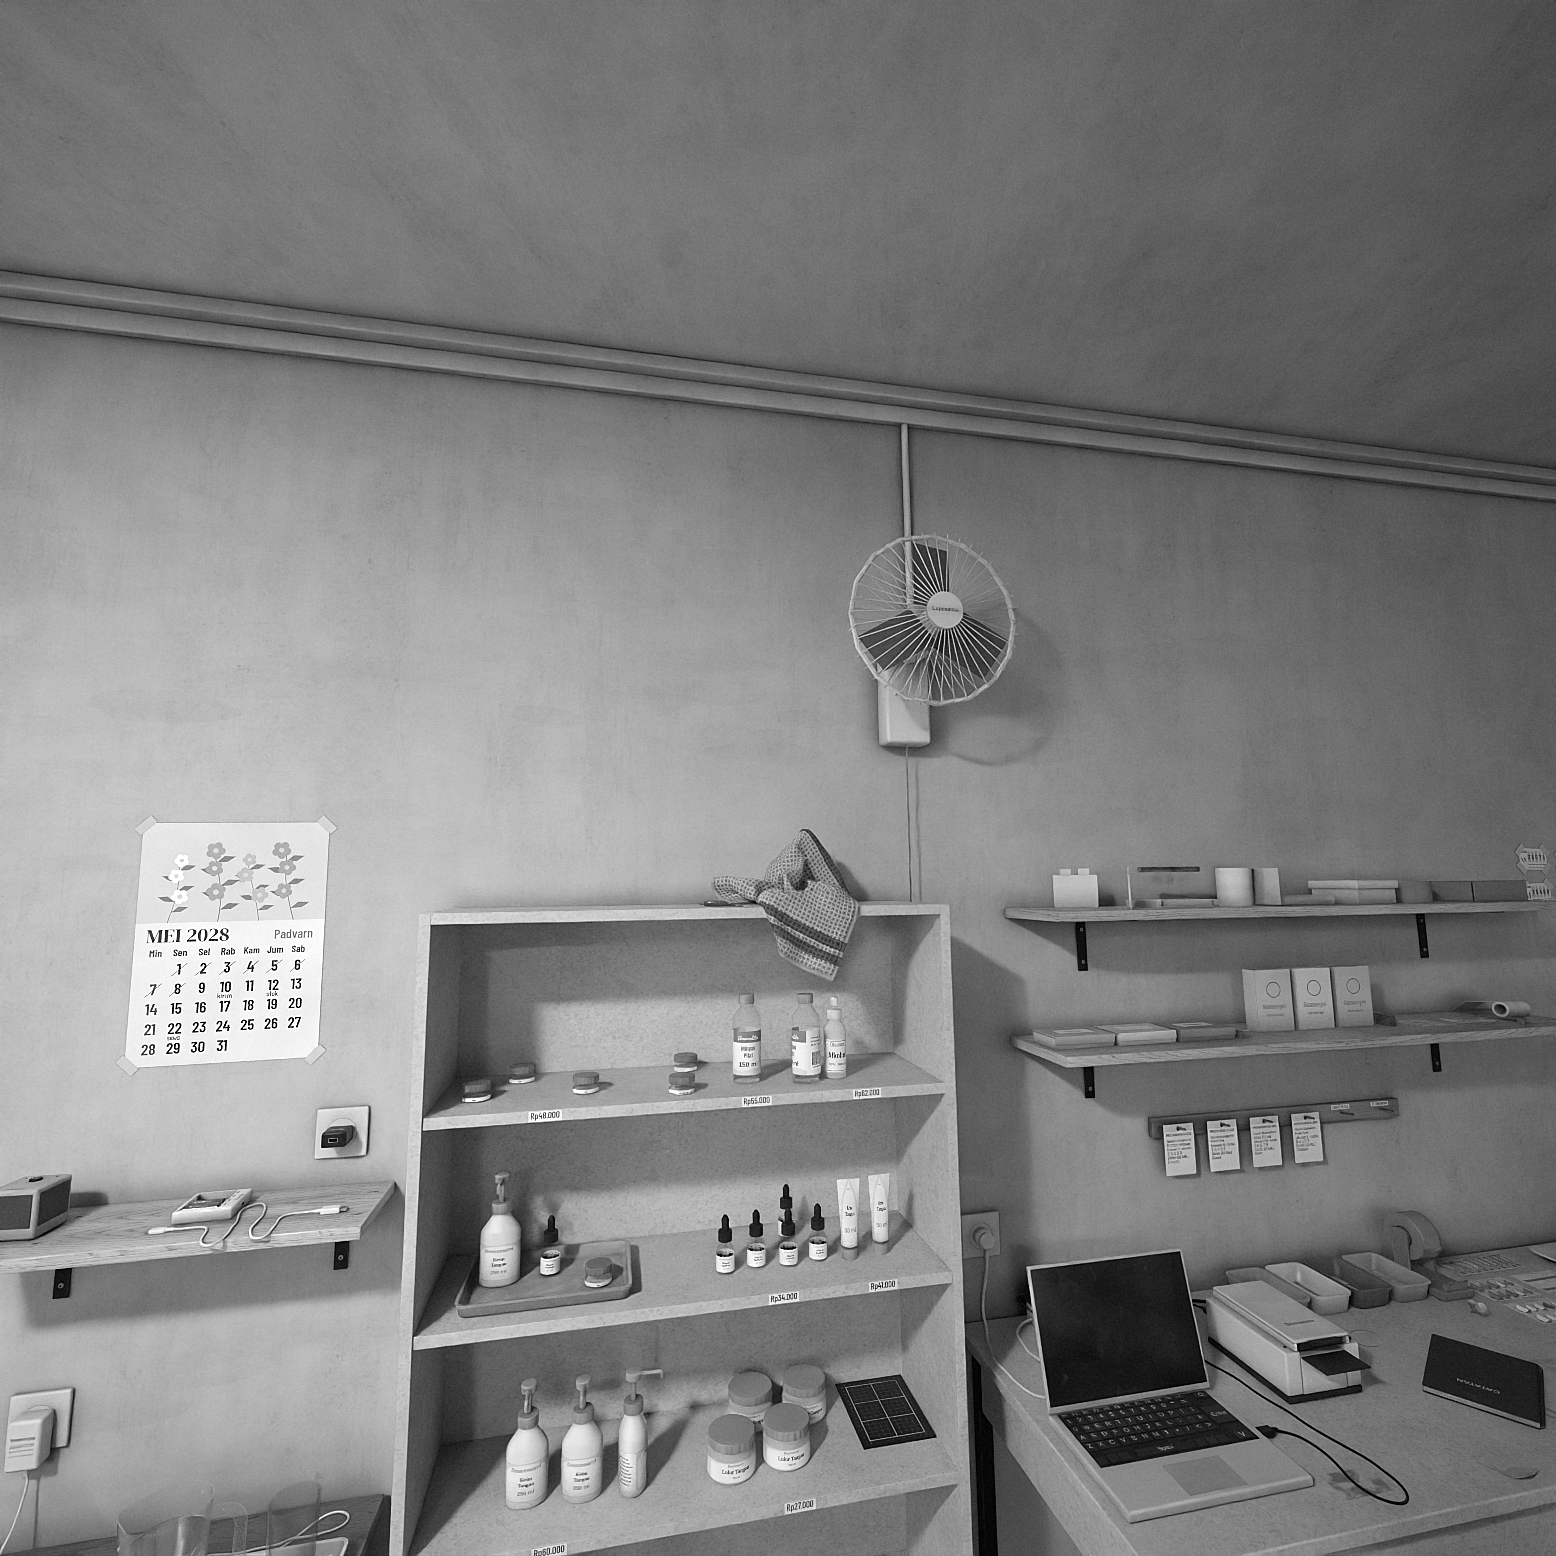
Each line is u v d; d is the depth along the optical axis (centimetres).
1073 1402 130.5
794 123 117.3
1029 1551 158.2
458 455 161.3
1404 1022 180.1
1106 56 108.3
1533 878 206.5
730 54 107.4
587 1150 149.0
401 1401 114.8
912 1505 149.8
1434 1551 112.7
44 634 141.8
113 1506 128.5
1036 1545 158.6
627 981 154.3
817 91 112.6
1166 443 196.5
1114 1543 113.4
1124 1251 170.2
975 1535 156.4
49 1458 127.5
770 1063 154.3
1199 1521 109.9
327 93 112.1
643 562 166.7
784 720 168.9
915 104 114.6
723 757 165.1
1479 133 120.1
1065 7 102.1
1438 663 208.7
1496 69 110.6
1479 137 120.8
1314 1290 169.9
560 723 158.9
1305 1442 125.0
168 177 125.0
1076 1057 149.9
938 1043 141.3
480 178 125.8
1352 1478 117.3
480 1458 134.6
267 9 101.3
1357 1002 177.3
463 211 131.9
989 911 173.4
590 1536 118.3
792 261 143.3
